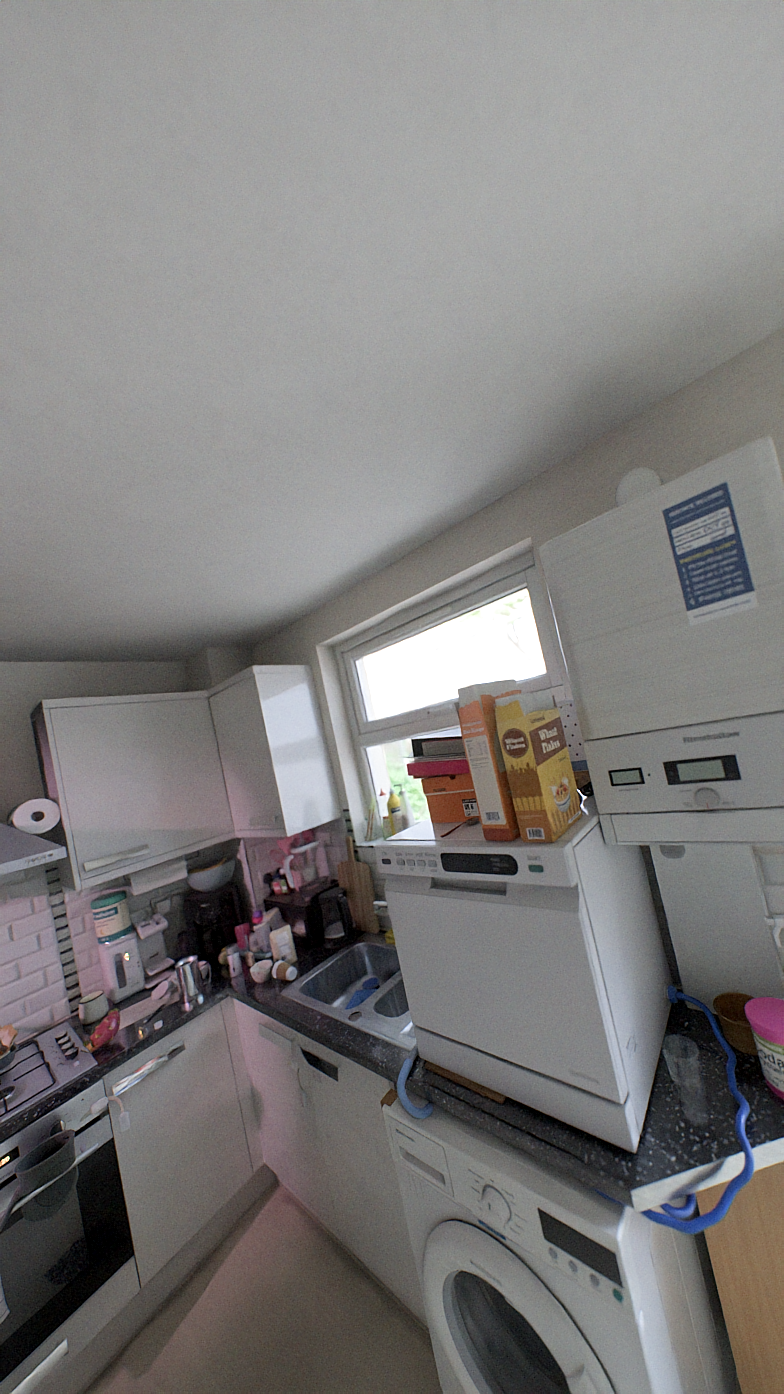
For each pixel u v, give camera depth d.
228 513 1.151
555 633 1.312
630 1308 0.718
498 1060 0.959
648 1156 0.779
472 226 0.609
